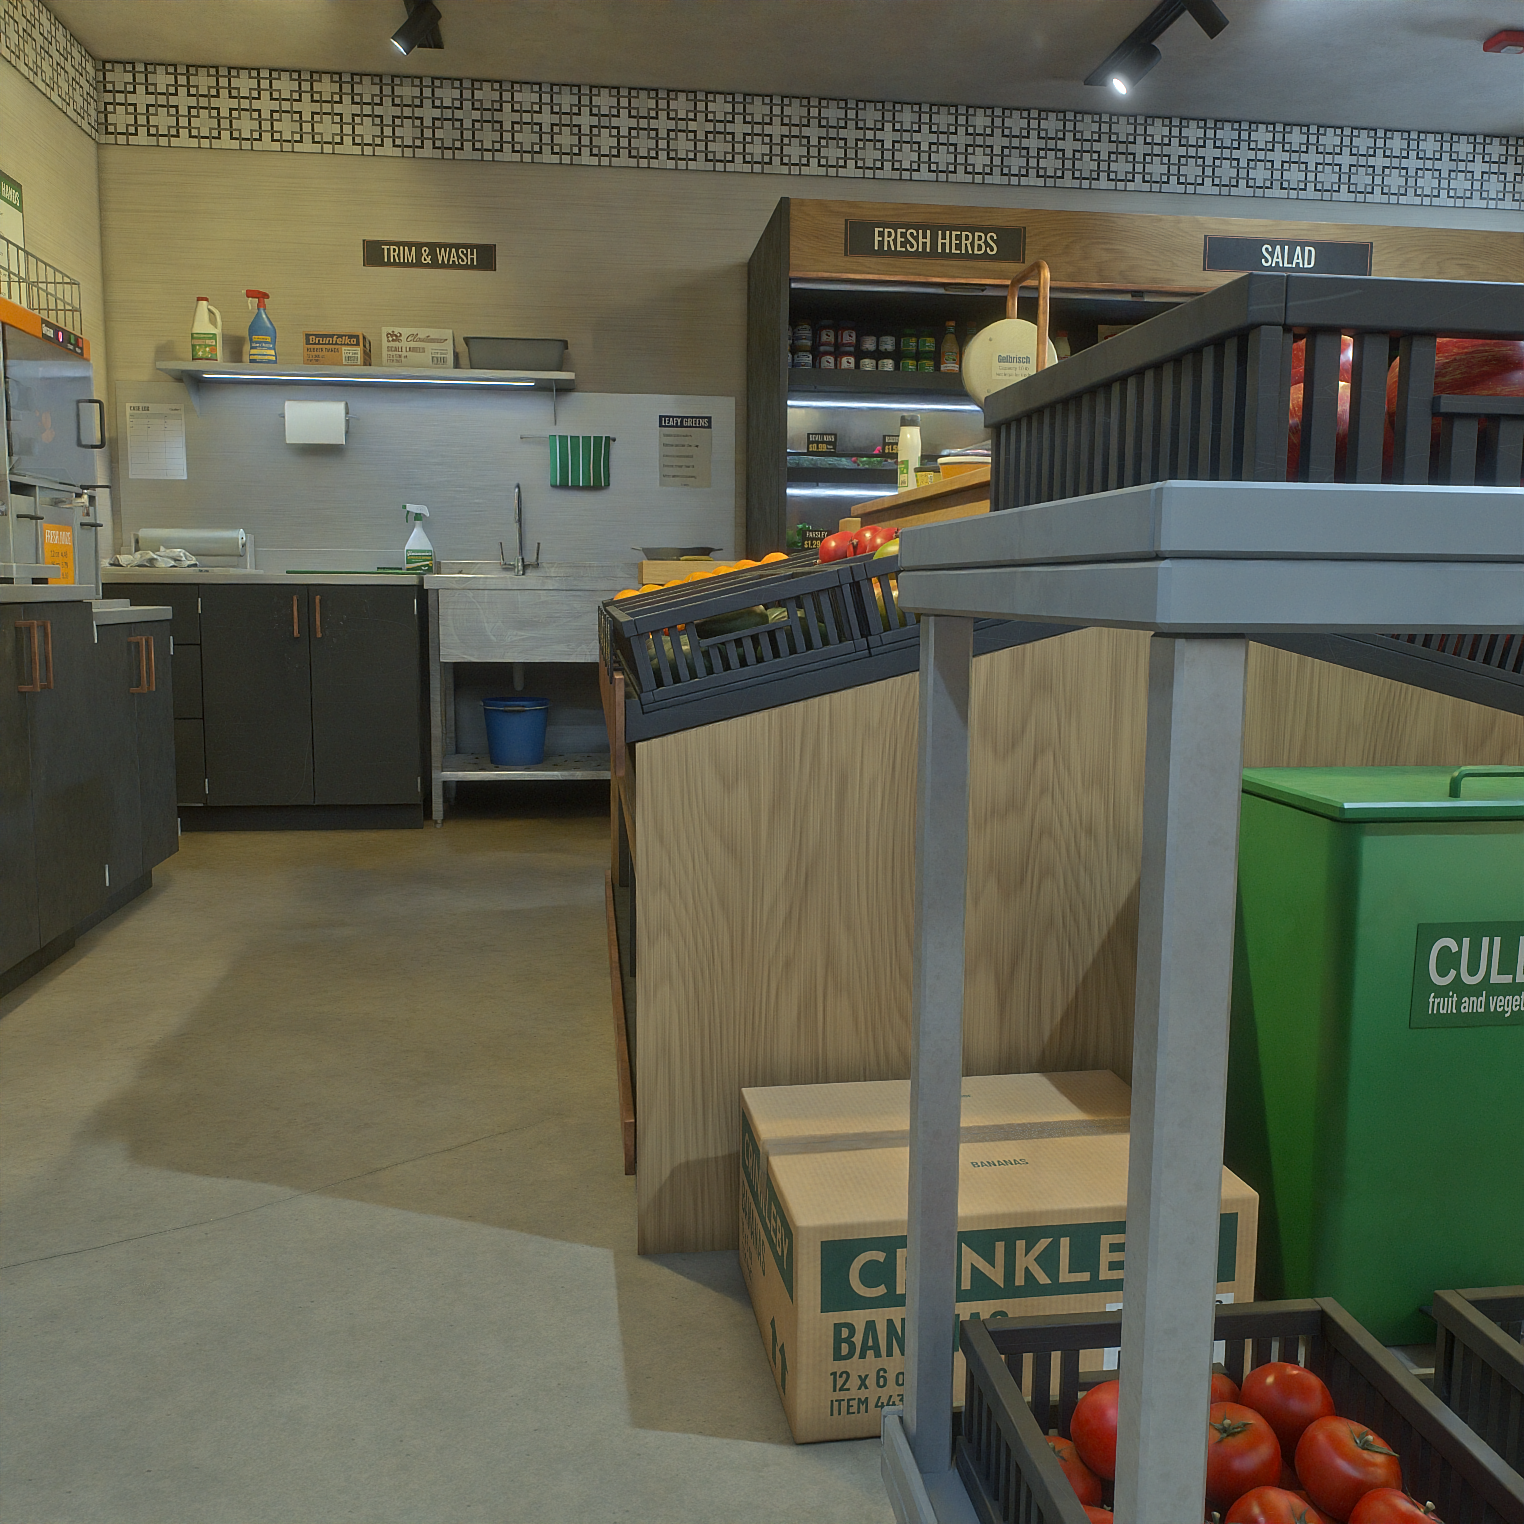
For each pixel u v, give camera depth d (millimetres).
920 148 5590
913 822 1823
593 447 5508
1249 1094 1762
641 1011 1806
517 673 5321
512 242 5447
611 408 5566
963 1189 1490
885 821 1818
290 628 4843
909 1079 1864
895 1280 1429
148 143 5227
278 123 5276
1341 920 1548
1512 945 1570
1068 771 1841
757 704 1798
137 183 5250
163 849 3904
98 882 3320
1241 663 583
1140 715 1845
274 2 4649
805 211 4655
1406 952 1555
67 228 4912
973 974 1858
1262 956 1713
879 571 1813
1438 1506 941
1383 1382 1004
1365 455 613
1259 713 1865
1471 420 617
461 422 5500
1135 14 4690
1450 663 1930
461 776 5072
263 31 4895
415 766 4953
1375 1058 1571
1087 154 5678
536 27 4845
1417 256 4942
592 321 5521
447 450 5505
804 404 5566
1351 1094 1574
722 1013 1821
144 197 5259
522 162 5416
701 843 1790
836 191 5580
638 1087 1818
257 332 5209
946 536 891
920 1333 1057
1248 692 1860
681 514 5651
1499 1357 1034
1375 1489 889
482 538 5563
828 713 1791
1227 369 625
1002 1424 956
